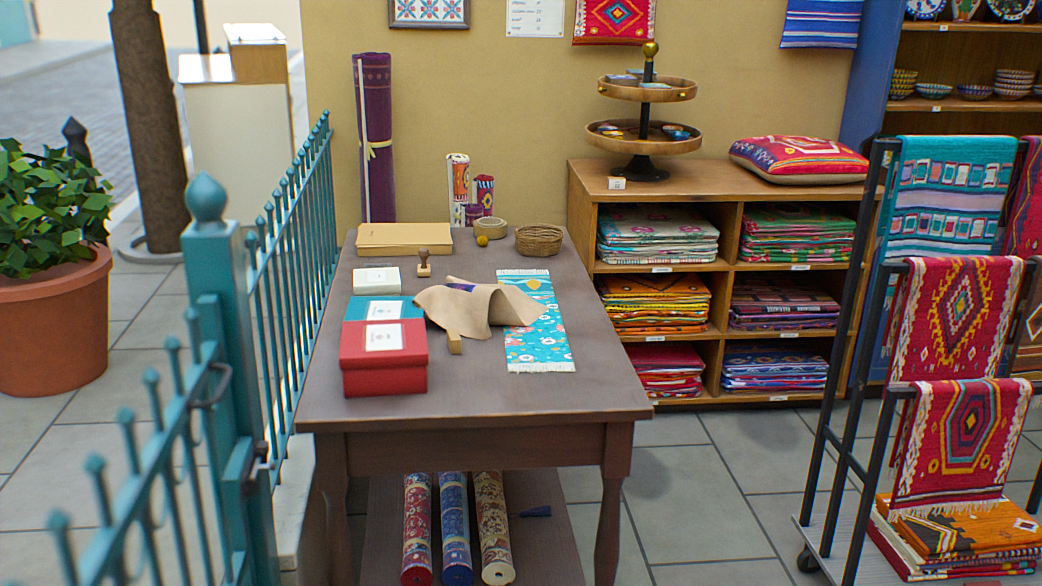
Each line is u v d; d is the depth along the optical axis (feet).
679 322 9.753
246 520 4.974
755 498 8.748
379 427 5.239
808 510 7.575
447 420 5.276
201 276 4.440
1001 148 6.312
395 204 9.949
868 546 7.424
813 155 9.242
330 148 9.726
